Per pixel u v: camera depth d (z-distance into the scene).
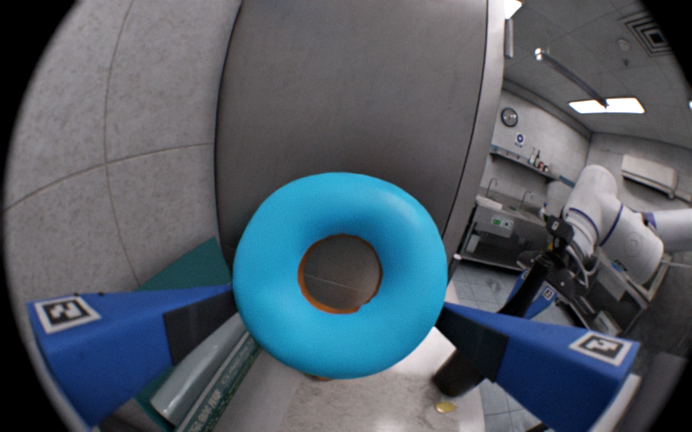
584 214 0.207
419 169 0.250
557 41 0.667
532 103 1.855
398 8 0.170
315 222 0.080
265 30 0.204
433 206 0.264
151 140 0.162
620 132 0.994
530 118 1.968
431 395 0.275
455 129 0.222
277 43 0.212
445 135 0.228
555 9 0.380
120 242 0.140
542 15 0.520
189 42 0.146
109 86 0.069
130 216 0.154
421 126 0.230
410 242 0.079
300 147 0.267
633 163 0.814
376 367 0.066
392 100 0.224
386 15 0.178
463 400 0.260
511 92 1.886
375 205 0.082
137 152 0.146
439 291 0.076
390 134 0.241
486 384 0.929
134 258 0.164
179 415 0.110
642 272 0.097
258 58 0.224
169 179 0.212
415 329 0.070
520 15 0.665
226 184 0.313
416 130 0.233
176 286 0.223
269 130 0.265
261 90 0.244
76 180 0.063
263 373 0.273
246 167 0.294
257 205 0.315
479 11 0.146
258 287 0.071
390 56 0.202
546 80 1.337
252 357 0.280
